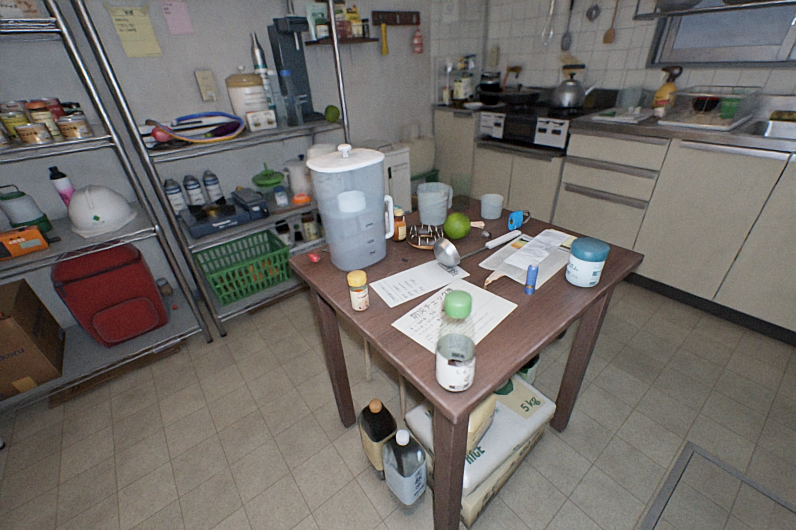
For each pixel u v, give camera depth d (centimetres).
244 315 180.9
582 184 185.6
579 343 97.5
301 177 182.7
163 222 170.9
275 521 99.4
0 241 111.5
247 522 99.6
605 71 203.1
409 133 245.0
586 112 194.8
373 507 101.2
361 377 142.1
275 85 178.8
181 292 189.2
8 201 122.9
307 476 109.6
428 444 97.3
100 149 146.0
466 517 92.8
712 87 170.3
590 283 71.5
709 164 141.9
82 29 130.0
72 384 134.9
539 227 97.1
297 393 137.0
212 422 127.9
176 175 166.7
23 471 115.9
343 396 114.3
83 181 146.6
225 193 183.8
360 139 222.2
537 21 222.4
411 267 82.7
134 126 116.9
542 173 201.5
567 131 184.6
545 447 113.5
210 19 152.2
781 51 153.6
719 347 145.7
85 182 147.1
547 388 132.9
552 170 196.0
